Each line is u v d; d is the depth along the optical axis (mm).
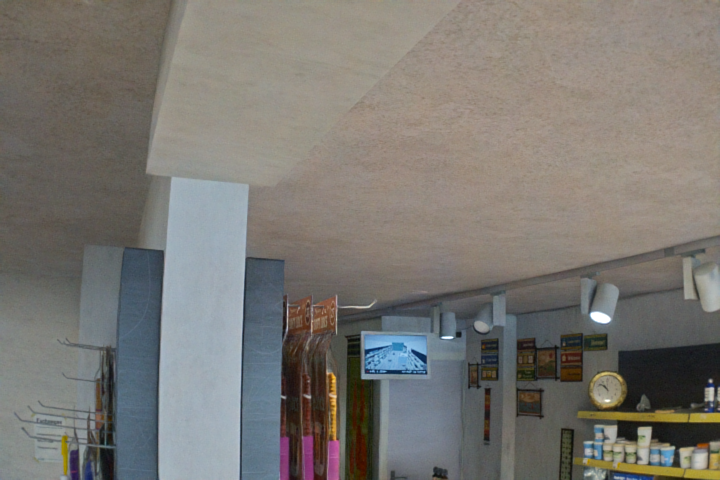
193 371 952
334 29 546
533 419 5261
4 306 3683
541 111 1248
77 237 2591
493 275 3404
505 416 5477
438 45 1004
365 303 4884
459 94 1189
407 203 1986
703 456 3000
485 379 5762
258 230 2406
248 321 1019
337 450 1115
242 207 1018
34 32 917
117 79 1120
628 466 3493
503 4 869
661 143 1375
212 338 970
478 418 5831
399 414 5874
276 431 1006
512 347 5602
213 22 531
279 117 750
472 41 985
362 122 1342
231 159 903
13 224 2348
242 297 996
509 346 5593
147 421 939
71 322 3829
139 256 974
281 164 925
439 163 1597
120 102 1226
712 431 3329
